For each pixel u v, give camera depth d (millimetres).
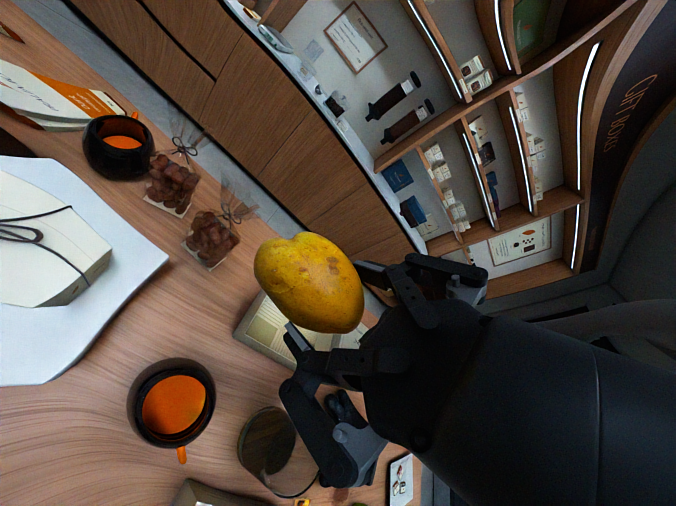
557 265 1736
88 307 142
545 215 1234
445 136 1262
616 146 779
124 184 241
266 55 823
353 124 1335
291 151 1227
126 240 192
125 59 857
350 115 1292
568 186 1175
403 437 62
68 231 114
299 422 79
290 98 984
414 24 802
